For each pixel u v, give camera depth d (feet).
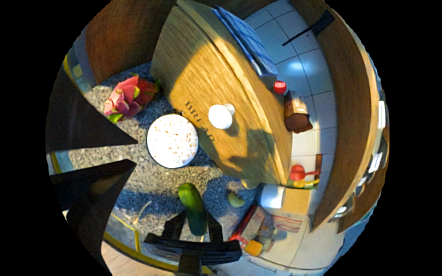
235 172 0.822
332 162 0.939
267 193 1.311
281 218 1.741
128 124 0.531
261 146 0.475
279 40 0.639
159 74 0.567
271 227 2.050
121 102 0.348
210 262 0.257
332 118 0.725
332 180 0.895
